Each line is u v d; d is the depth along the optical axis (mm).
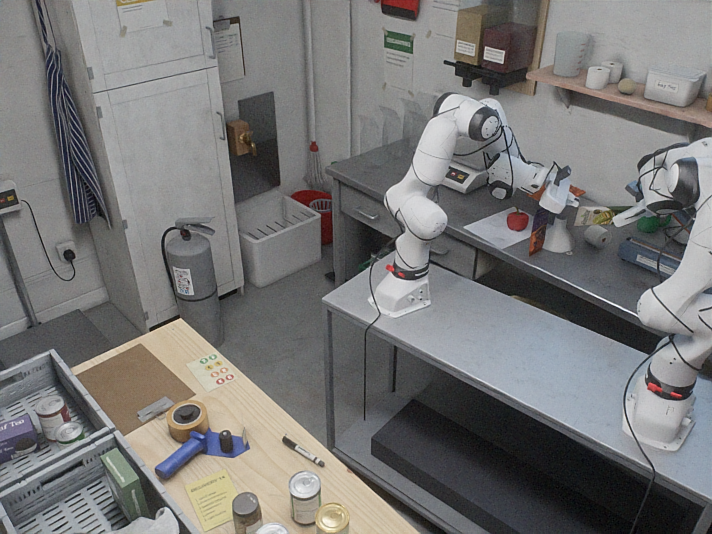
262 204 4004
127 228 3026
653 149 2532
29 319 3357
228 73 3612
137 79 2764
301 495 1452
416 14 3109
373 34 3425
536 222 2338
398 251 2100
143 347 2035
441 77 3189
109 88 2698
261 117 3887
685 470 1607
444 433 2537
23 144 3040
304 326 3495
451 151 1935
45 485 1551
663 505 2555
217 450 1690
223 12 3449
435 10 3063
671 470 1607
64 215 3320
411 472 2440
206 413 1727
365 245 3683
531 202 2784
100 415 1636
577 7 2544
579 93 2676
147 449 1697
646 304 1586
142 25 2682
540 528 2188
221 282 3564
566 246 2437
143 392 1868
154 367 1957
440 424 2576
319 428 2886
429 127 1919
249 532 1437
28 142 3052
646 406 1682
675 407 1660
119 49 2664
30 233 3239
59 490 1548
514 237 2534
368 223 3076
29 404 1816
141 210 3043
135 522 1441
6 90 2894
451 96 1977
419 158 1945
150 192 3035
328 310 2227
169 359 1992
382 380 3144
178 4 2753
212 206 3309
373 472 2503
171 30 2780
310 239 3897
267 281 3801
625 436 1699
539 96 2821
